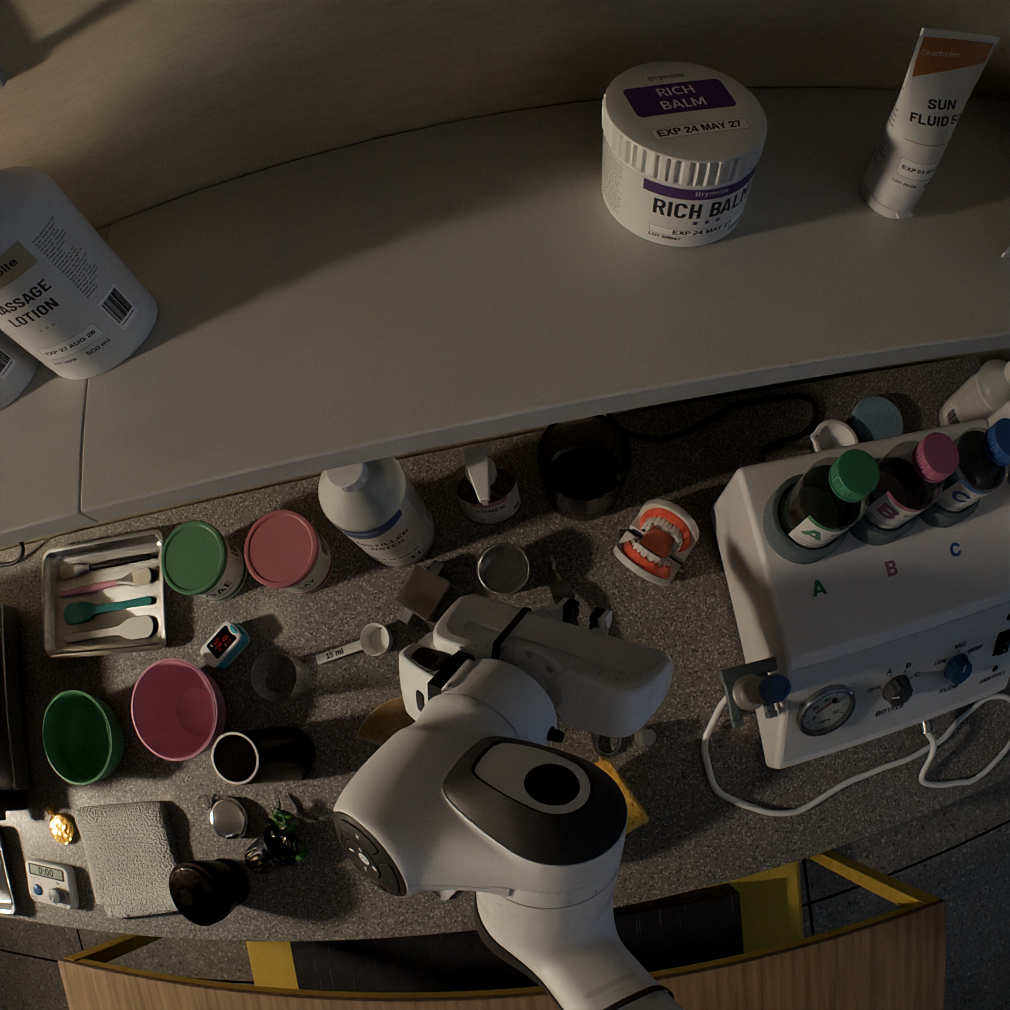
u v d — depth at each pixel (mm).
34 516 350
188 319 377
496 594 786
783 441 838
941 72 255
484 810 384
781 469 665
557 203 377
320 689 805
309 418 350
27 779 773
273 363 362
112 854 738
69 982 741
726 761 741
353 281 372
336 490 656
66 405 370
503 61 364
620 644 569
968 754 704
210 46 305
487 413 342
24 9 232
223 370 364
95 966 760
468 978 1220
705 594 799
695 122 301
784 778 727
